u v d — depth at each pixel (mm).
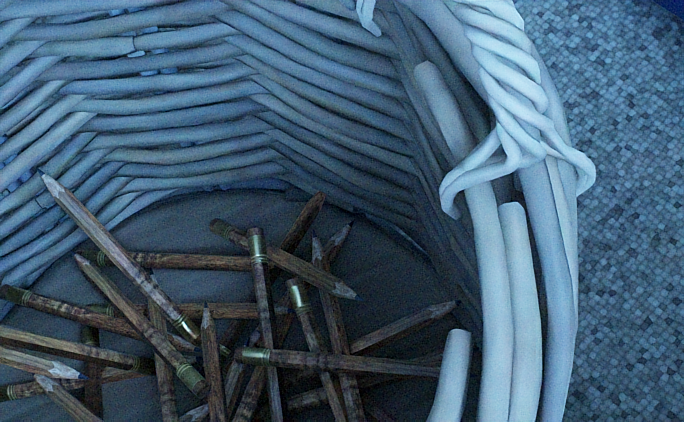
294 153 902
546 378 504
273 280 910
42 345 823
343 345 855
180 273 942
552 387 501
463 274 790
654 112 986
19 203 888
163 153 911
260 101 852
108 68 821
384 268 912
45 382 869
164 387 872
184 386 908
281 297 913
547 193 520
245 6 754
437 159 710
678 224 949
